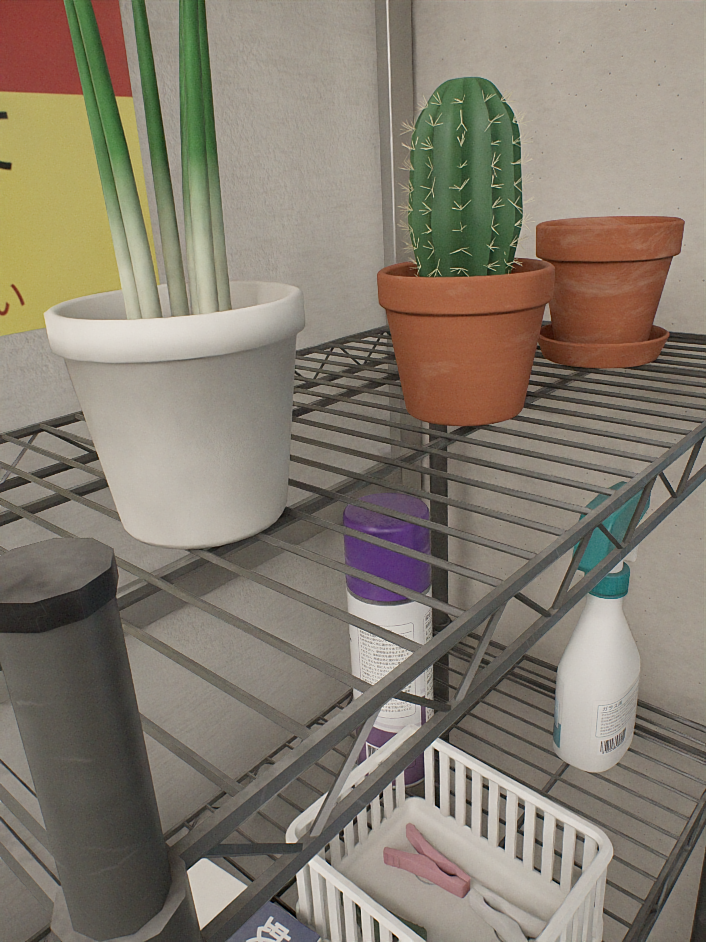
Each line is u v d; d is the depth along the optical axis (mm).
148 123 260
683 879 779
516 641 251
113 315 290
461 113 333
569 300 468
